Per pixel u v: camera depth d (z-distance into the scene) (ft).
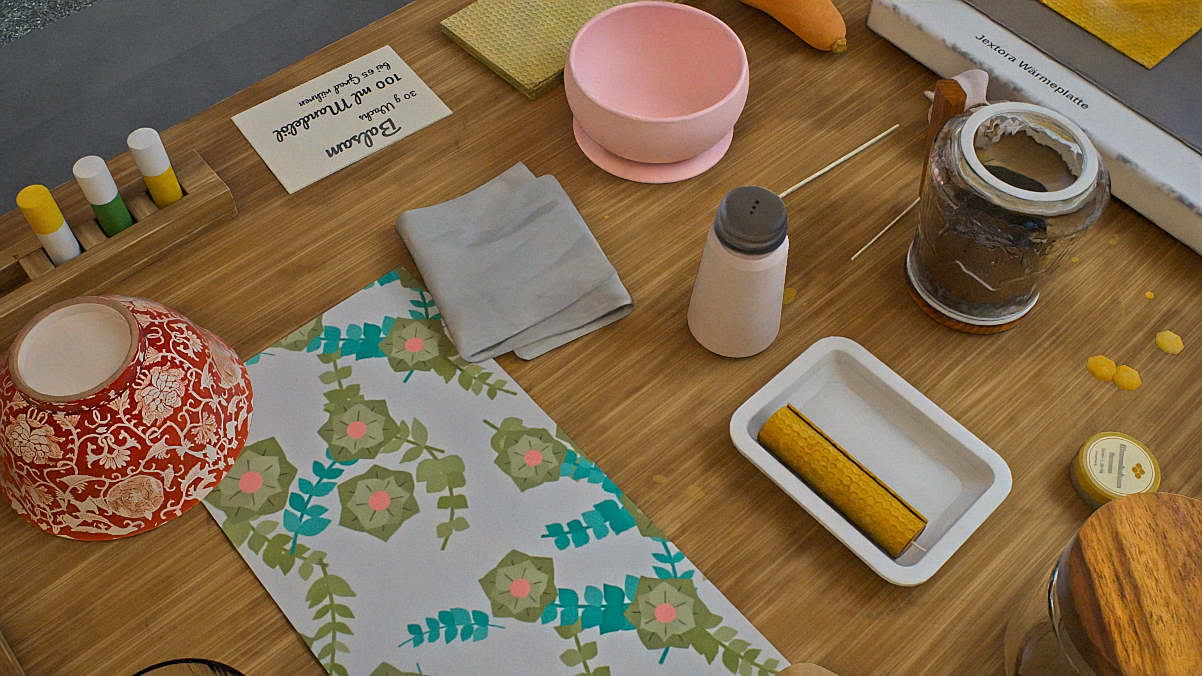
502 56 2.686
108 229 2.287
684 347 2.256
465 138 2.577
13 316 2.184
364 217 2.436
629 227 2.433
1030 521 2.049
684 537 2.019
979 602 1.957
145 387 1.925
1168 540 1.613
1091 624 1.539
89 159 2.187
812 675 1.775
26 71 6.703
